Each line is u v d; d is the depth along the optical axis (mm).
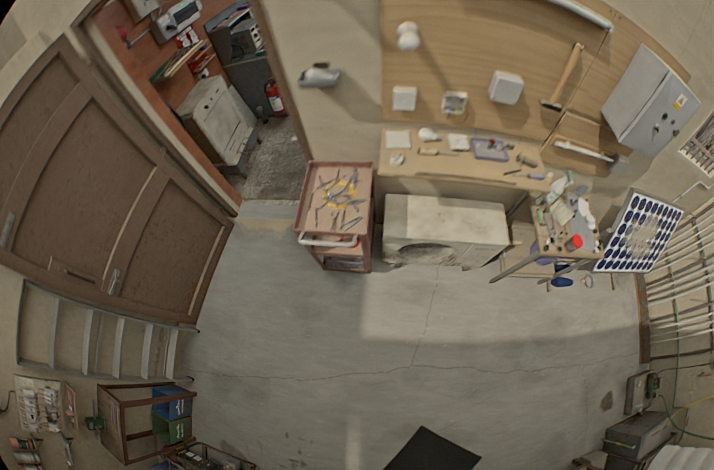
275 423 1463
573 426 1221
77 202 670
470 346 1619
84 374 660
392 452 1352
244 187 2277
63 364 571
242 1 1775
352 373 1604
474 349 1608
